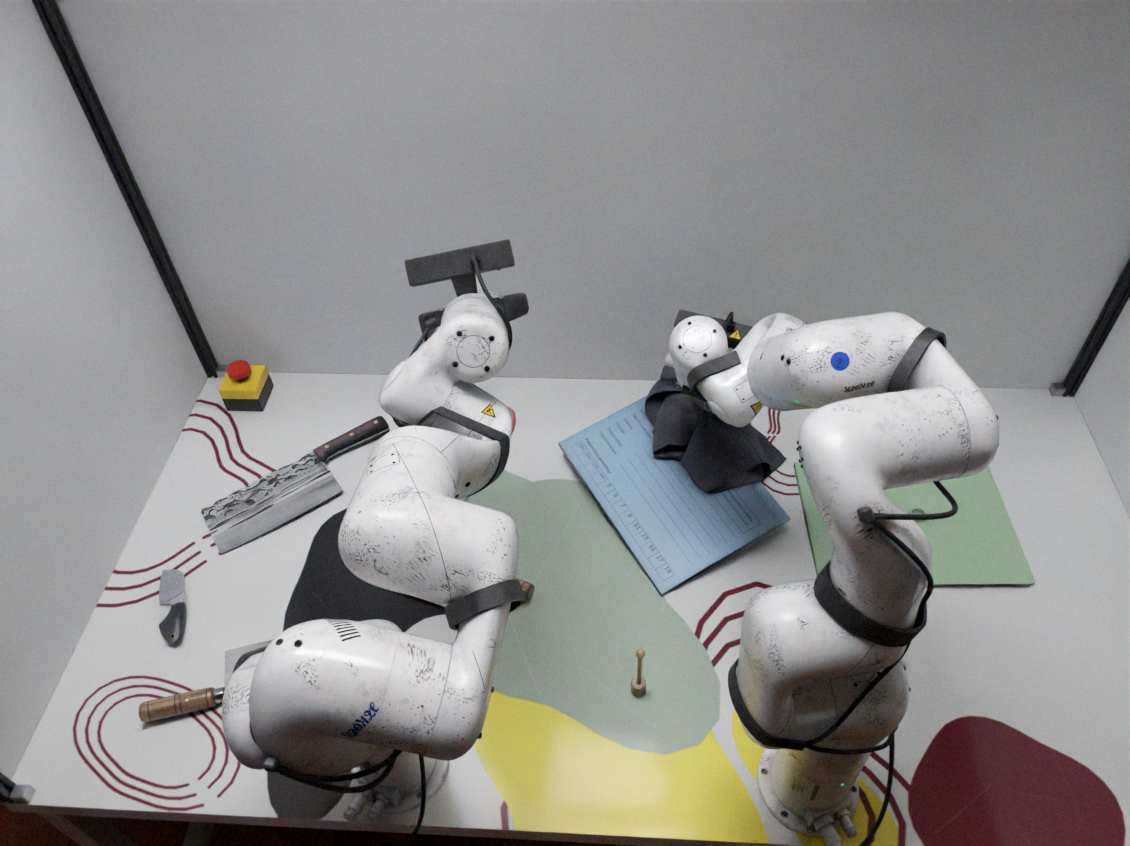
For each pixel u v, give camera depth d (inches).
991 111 47.36
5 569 44.34
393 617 50.98
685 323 44.15
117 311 53.51
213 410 62.89
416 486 27.90
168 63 48.11
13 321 44.49
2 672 44.31
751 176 51.10
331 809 43.67
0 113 43.22
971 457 29.54
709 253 55.26
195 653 49.75
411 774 42.30
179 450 60.35
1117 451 55.85
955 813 42.73
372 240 56.05
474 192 53.00
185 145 51.80
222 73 48.36
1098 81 45.83
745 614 33.70
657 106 48.28
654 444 55.99
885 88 46.77
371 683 24.86
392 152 51.33
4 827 71.69
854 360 32.38
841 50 45.43
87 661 49.60
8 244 44.00
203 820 44.47
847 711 34.02
